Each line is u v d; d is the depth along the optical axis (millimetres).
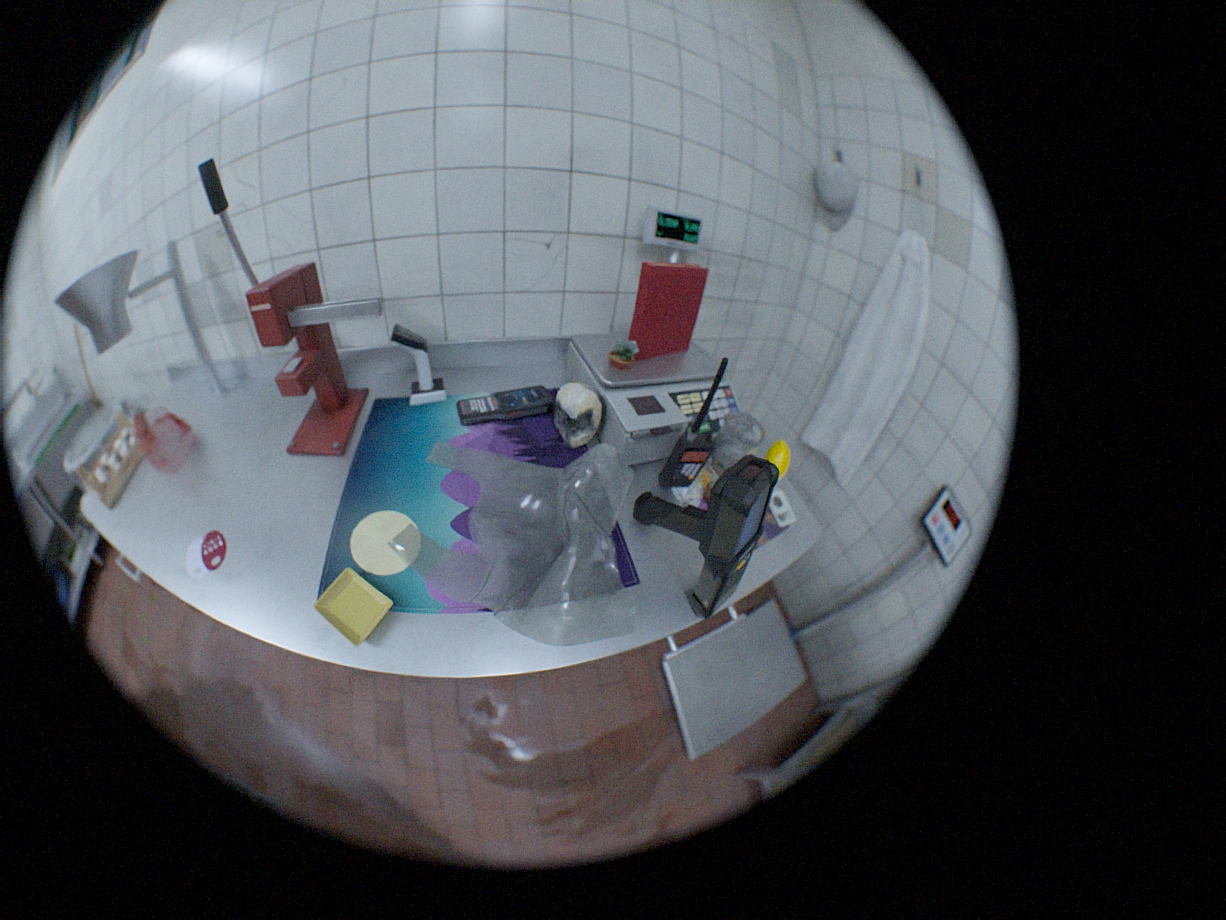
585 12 321
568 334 787
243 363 680
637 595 294
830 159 431
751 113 445
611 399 498
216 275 542
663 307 536
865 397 470
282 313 384
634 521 399
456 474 486
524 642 251
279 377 426
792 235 662
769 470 214
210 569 232
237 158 398
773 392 968
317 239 568
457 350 755
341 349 711
